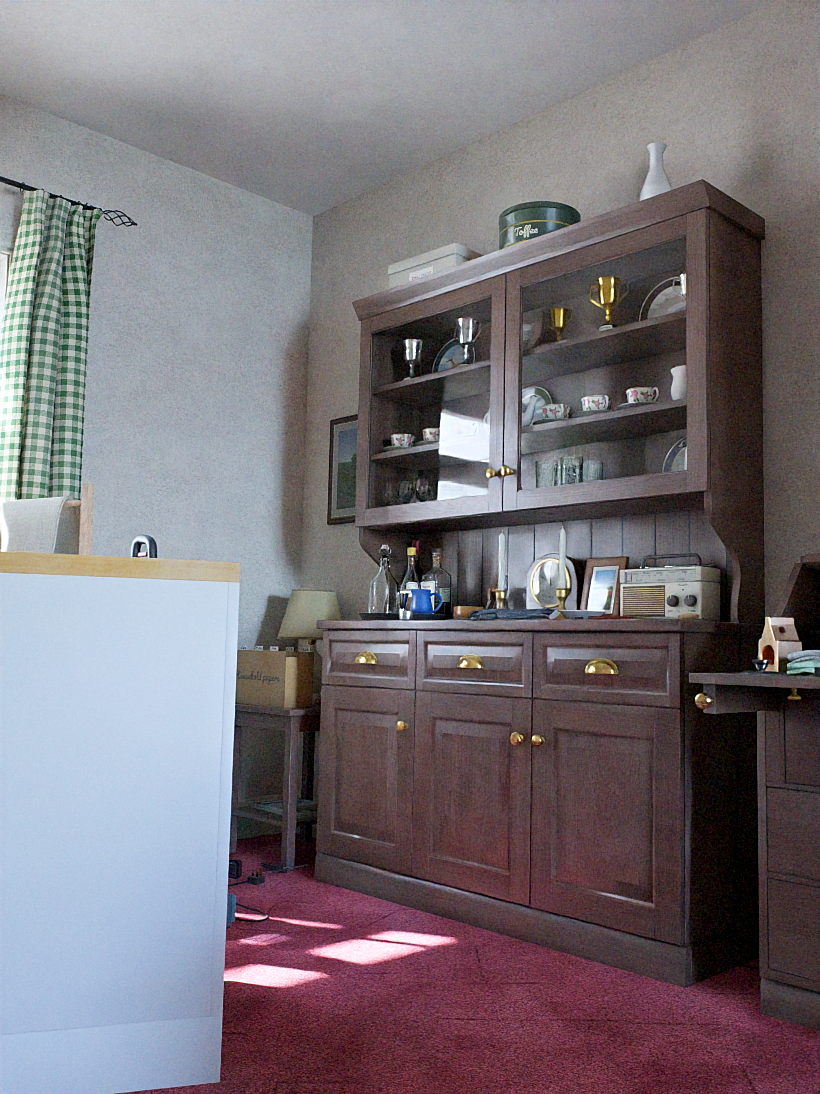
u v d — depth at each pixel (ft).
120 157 12.508
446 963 8.212
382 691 10.471
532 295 10.755
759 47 9.637
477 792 9.421
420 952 8.491
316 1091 5.810
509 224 10.344
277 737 13.677
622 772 8.303
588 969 8.143
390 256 13.283
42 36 10.373
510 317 10.189
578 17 9.857
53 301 11.132
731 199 8.911
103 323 12.228
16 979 5.617
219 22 10.069
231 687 6.115
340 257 14.053
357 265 13.766
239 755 12.430
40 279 11.143
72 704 5.829
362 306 11.789
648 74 10.542
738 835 8.480
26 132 11.686
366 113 11.729
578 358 10.181
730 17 9.802
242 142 12.478
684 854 7.905
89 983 5.730
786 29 9.449
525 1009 7.208
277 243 14.130
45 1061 5.626
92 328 12.125
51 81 11.208
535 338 10.807
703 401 8.523
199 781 6.010
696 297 8.657
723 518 8.591
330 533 13.699
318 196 13.936
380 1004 7.241
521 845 8.990
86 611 5.896
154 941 5.856
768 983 7.219
